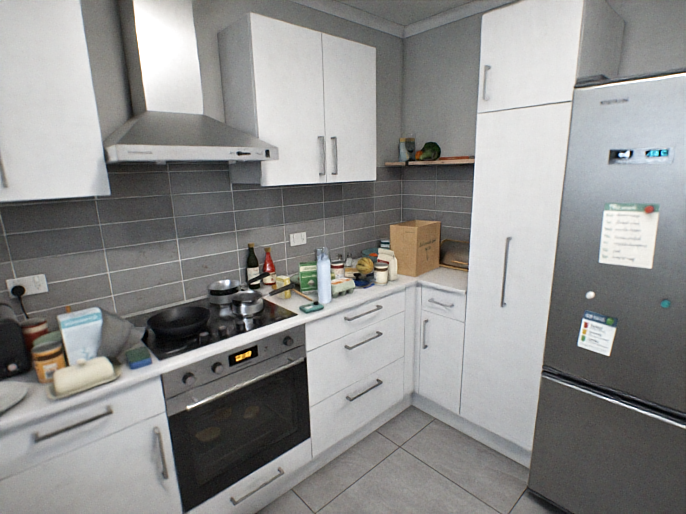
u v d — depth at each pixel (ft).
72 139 3.913
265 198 6.747
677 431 4.005
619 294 4.190
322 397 5.799
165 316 5.120
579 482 4.890
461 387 6.709
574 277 4.507
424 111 8.456
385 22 7.931
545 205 5.092
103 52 4.808
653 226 3.854
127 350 4.210
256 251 6.796
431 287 6.775
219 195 6.155
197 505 4.598
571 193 4.370
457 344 6.574
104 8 4.737
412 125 8.763
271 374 4.823
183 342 4.525
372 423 7.071
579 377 4.680
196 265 6.080
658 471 4.200
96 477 3.752
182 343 4.499
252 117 5.390
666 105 3.612
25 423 3.280
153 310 5.661
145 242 5.502
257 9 6.104
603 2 4.818
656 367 4.049
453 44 7.664
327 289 5.726
